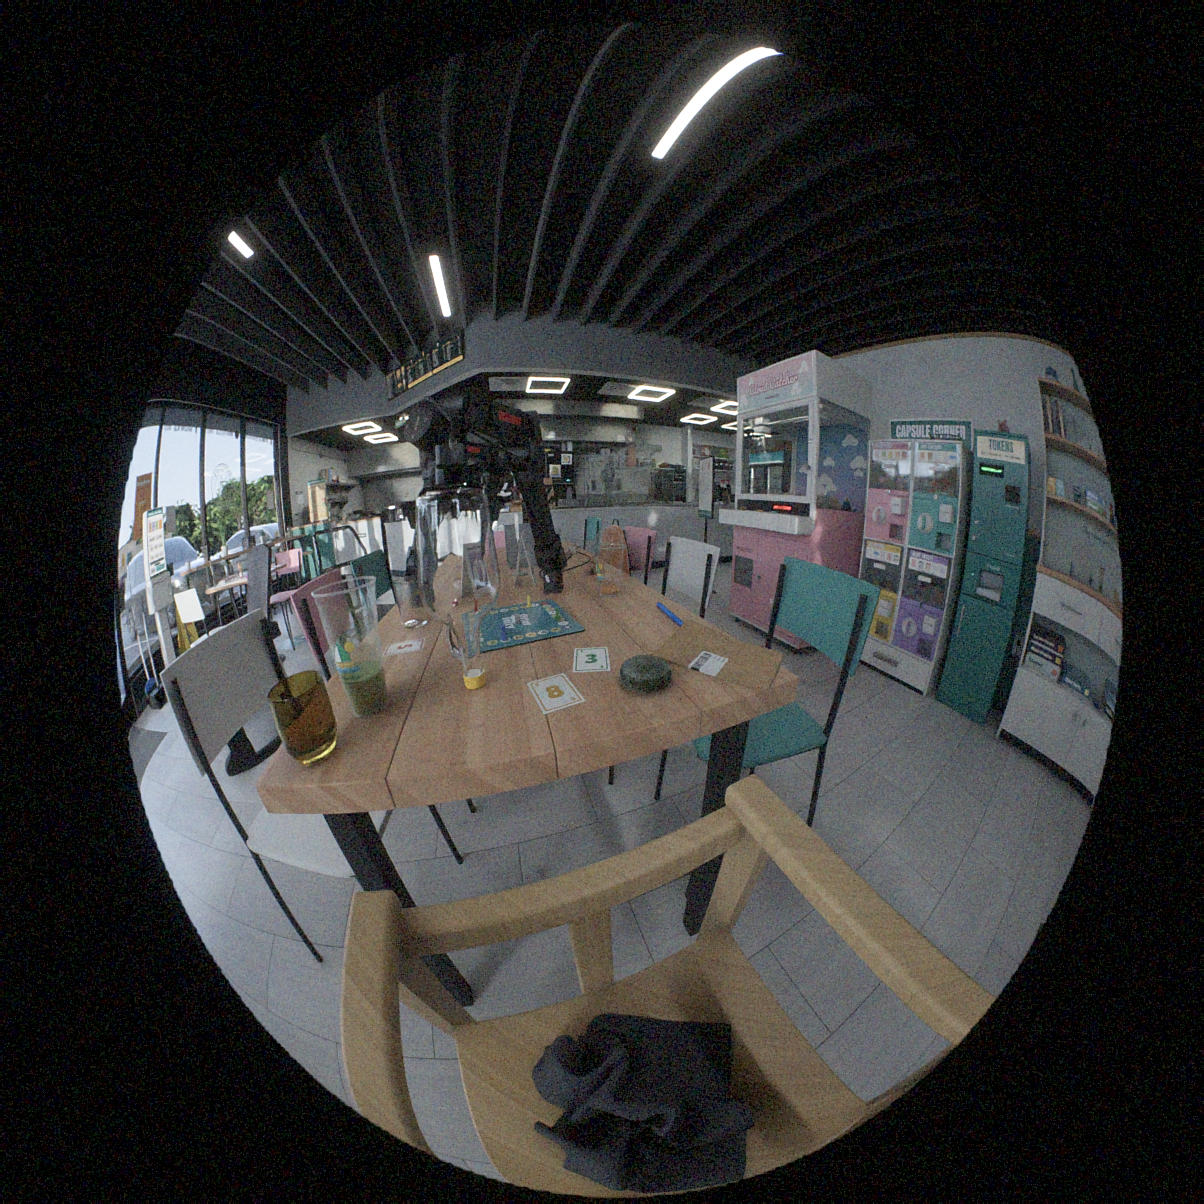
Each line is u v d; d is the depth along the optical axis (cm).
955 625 142.0
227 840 61.3
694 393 514.1
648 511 496.6
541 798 120.9
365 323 308.2
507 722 40.3
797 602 97.9
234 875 51.1
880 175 87.9
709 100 86.2
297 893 62.0
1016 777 82.3
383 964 12.8
